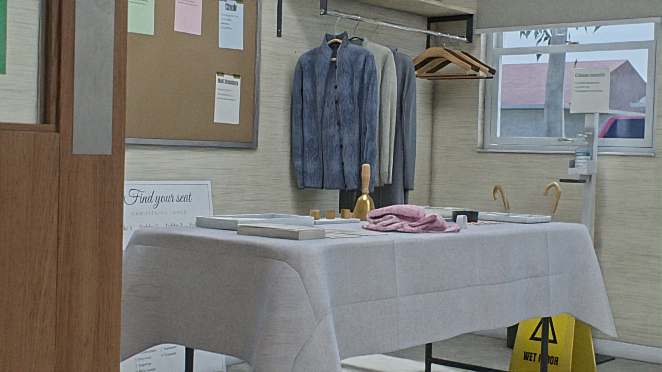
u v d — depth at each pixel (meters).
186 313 2.608
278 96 4.695
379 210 2.923
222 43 4.388
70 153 1.477
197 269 2.586
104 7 1.510
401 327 2.657
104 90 1.517
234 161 4.495
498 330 5.395
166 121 4.167
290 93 4.758
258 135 4.605
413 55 5.505
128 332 2.668
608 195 5.000
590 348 3.910
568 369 3.759
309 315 2.320
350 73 4.503
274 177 4.699
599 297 3.440
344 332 2.508
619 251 4.965
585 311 3.434
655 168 4.844
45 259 1.453
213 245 2.552
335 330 2.475
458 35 5.561
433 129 5.673
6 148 1.397
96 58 1.503
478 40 5.479
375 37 5.239
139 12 4.032
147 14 4.063
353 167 4.469
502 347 5.131
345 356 2.516
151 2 4.076
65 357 1.486
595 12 5.011
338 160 4.548
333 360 2.310
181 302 2.623
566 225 3.419
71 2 1.467
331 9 4.959
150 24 4.077
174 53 4.183
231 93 4.443
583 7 5.052
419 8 5.268
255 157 4.596
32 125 1.433
